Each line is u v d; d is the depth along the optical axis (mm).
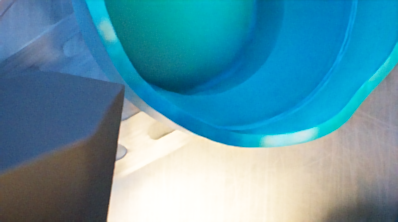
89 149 55
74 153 52
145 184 210
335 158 243
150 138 209
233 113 174
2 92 62
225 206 224
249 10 220
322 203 242
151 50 205
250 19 220
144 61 204
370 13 166
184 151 216
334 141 243
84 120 59
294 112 166
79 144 53
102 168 69
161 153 211
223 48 216
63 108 61
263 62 197
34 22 193
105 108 64
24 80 69
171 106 127
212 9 213
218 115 172
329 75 171
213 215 222
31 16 193
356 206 249
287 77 184
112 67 129
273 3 205
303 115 158
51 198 51
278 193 233
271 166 231
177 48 209
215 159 221
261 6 215
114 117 72
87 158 56
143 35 203
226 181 223
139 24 203
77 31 198
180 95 183
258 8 217
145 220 211
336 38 177
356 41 169
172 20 207
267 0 210
